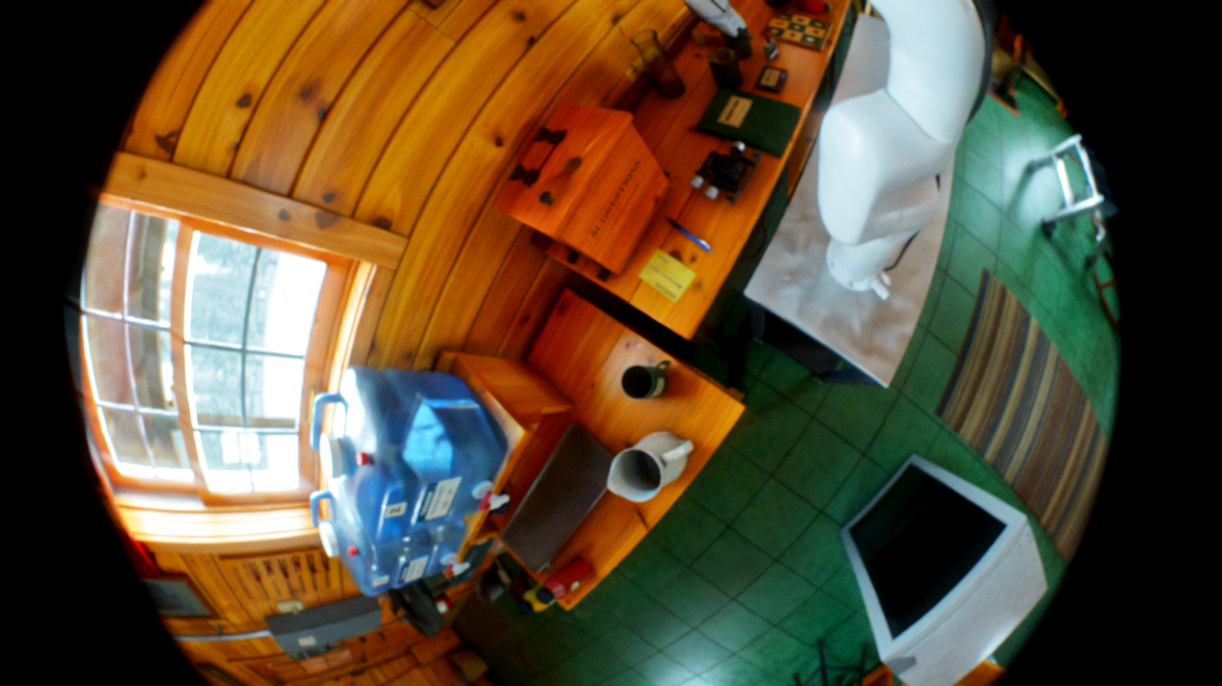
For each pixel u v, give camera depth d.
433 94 0.401
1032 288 0.512
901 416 0.952
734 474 1.299
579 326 0.911
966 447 0.729
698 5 0.339
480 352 0.860
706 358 1.429
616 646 1.409
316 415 0.432
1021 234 0.537
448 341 0.752
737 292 0.822
